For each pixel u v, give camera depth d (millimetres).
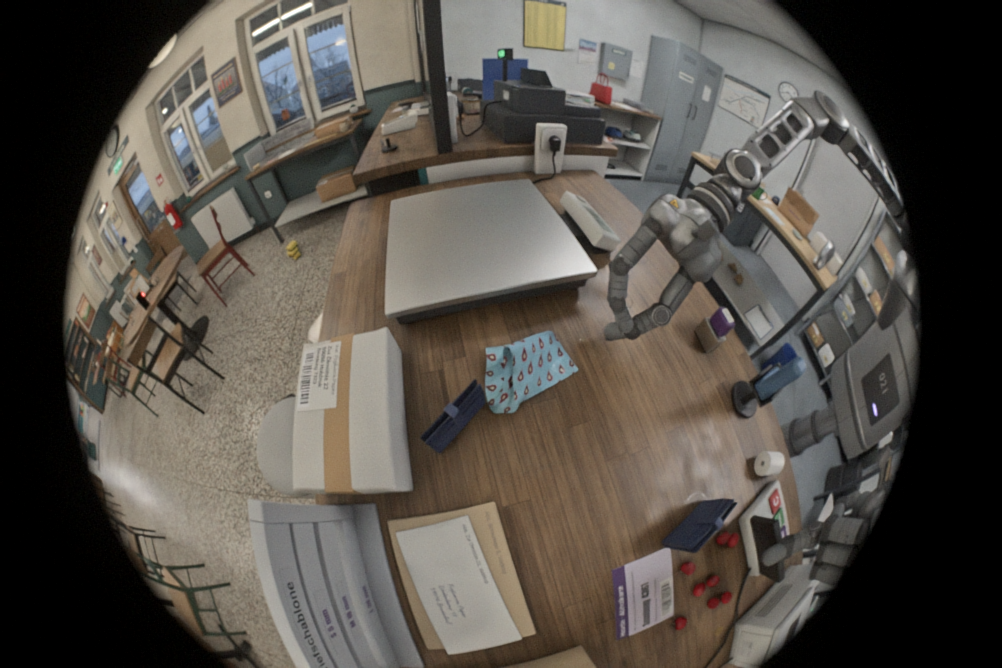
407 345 465
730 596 143
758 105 1090
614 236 556
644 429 370
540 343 413
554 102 696
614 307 362
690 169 1354
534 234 535
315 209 2015
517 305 512
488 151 770
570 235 535
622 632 177
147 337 586
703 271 300
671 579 218
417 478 340
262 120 1444
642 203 2357
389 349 380
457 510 310
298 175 2059
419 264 489
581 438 370
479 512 308
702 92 1583
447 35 1380
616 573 245
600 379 423
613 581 238
